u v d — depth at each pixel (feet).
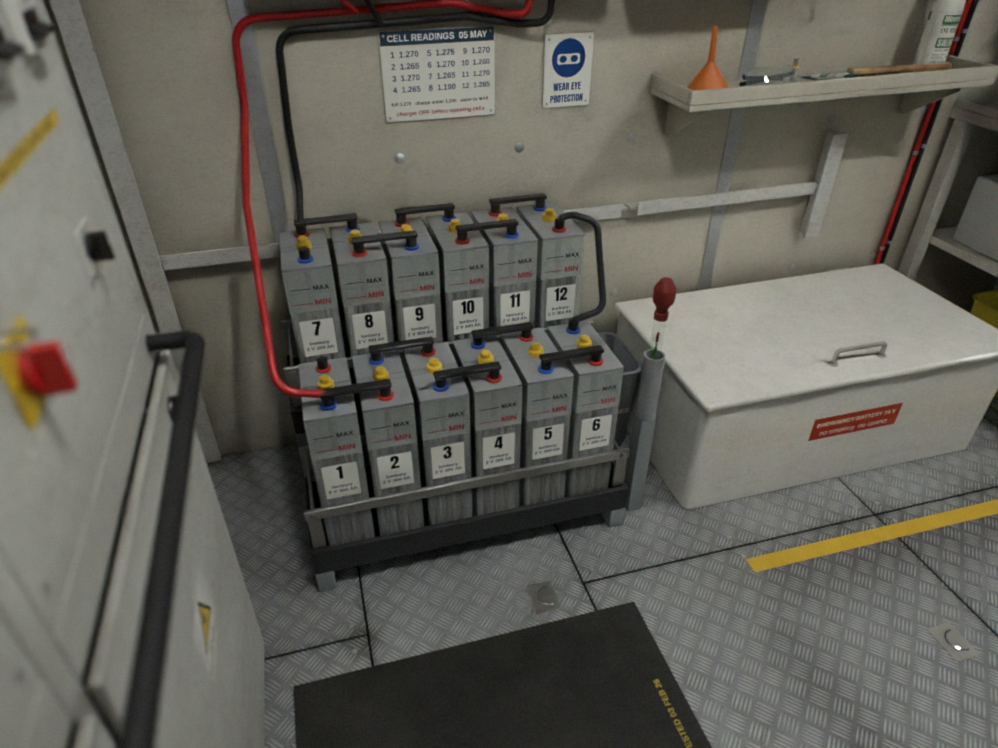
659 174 6.061
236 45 4.586
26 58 2.121
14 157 1.908
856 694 4.497
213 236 5.329
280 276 5.652
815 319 6.175
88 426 2.127
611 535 5.619
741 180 6.320
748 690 4.522
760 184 6.399
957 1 5.521
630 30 5.306
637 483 5.668
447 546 5.538
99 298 2.430
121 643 1.984
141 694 1.624
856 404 5.644
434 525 5.156
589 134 5.682
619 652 4.738
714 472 5.646
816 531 5.640
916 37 5.992
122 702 1.923
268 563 5.414
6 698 1.434
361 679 4.591
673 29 5.390
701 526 5.692
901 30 5.917
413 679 4.587
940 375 5.724
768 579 5.249
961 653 4.731
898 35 5.935
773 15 5.543
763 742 4.246
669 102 5.336
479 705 4.436
